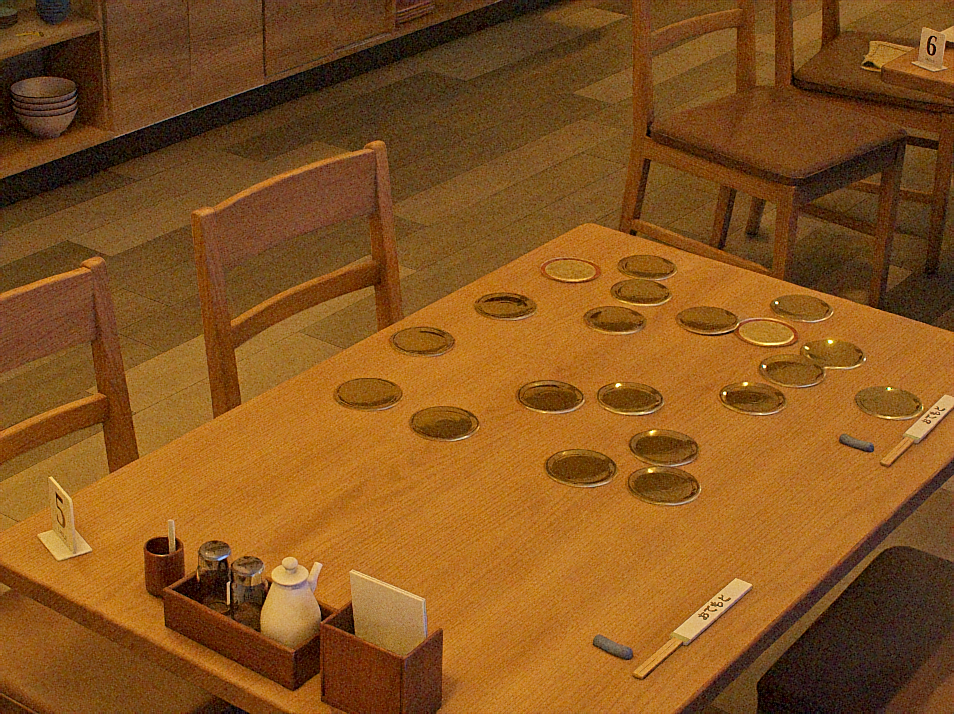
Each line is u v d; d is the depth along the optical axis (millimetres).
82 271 2505
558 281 2698
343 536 2078
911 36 6277
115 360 2574
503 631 1925
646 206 4876
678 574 2028
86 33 4756
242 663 1859
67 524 2019
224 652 1870
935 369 2481
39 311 2476
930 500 3592
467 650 1894
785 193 3934
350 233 4666
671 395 2396
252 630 1837
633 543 2081
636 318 2592
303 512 2120
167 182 4935
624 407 2359
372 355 2473
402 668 1731
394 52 5868
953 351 2530
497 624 1936
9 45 4602
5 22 4697
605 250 2802
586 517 2127
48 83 4902
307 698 1817
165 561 1940
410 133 5315
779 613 1967
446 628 1927
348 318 4234
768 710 2326
